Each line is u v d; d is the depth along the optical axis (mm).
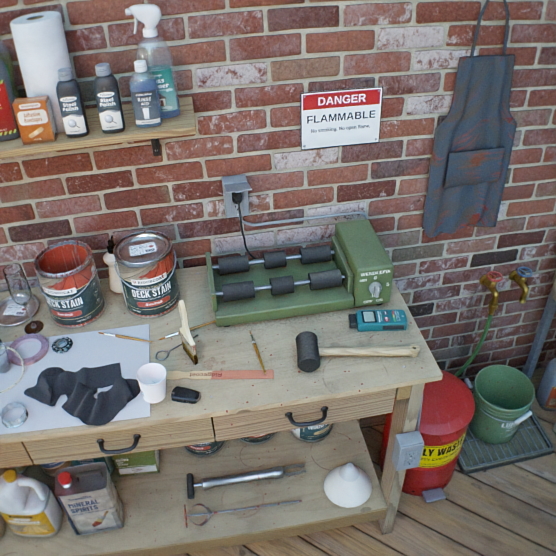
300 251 1750
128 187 1731
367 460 2047
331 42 1569
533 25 1625
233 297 1611
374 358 1521
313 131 1716
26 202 1698
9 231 1740
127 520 1878
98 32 1444
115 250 1631
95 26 1436
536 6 1590
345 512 1886
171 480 2004
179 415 1391
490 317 2200
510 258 2171
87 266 1583
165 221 1819
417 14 1556
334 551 1974
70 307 1603
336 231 1765
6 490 1680
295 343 1576
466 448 2288
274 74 1597
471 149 1798
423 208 1961
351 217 1933
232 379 1480
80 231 1786
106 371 1503
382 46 1598
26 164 1622
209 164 1728
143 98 1374
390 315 1611
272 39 1537
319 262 1780
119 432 1431
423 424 1917
